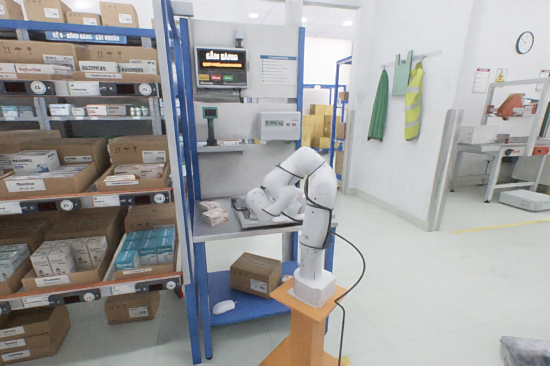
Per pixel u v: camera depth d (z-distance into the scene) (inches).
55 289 41.30
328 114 321.07
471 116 162.60
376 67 131.61
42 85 32.16
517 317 63.21
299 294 37.99
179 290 68.94
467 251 93.11
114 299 60.66
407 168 116.65
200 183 61.98
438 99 99.06
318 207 30.03
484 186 174.12
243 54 54.16
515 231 108.62
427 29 101.42
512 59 157.99
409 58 108.49
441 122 98.55
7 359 51.16
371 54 134.59
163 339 57.21
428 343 56.15
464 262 86.31
